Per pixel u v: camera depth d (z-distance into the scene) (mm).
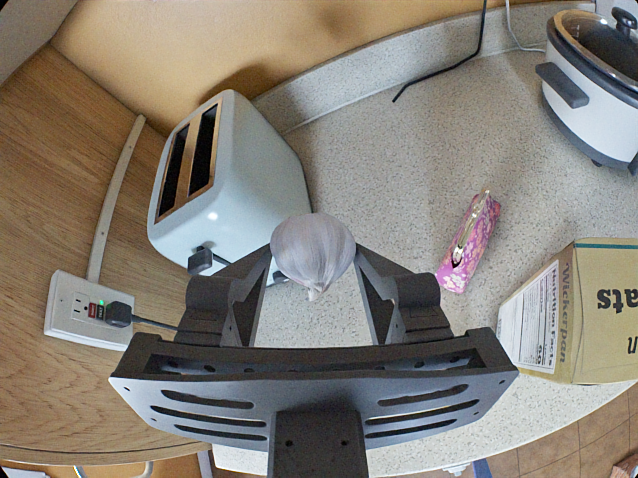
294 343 365
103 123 355
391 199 386
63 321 202
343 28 380
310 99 486
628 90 134
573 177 272
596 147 228
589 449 520
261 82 454
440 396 76
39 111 228
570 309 87
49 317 190
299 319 376
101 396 233
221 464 328
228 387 67
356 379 66
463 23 352
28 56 176
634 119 147
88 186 313
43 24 148
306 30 376
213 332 93
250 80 445
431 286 107
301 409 73
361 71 444
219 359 84
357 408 75
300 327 371
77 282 235
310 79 446
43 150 238
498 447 205
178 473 1018
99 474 633
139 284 363
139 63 348
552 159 295
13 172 189
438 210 349
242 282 120
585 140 240
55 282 210
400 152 410
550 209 278
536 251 271
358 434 67
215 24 333
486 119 364
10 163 184
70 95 285
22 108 196
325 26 373
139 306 349
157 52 343
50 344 197
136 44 315
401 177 393
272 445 64
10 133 180
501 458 724
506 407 223
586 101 192
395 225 369
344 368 86
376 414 78
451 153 371
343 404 73
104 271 310
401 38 386
